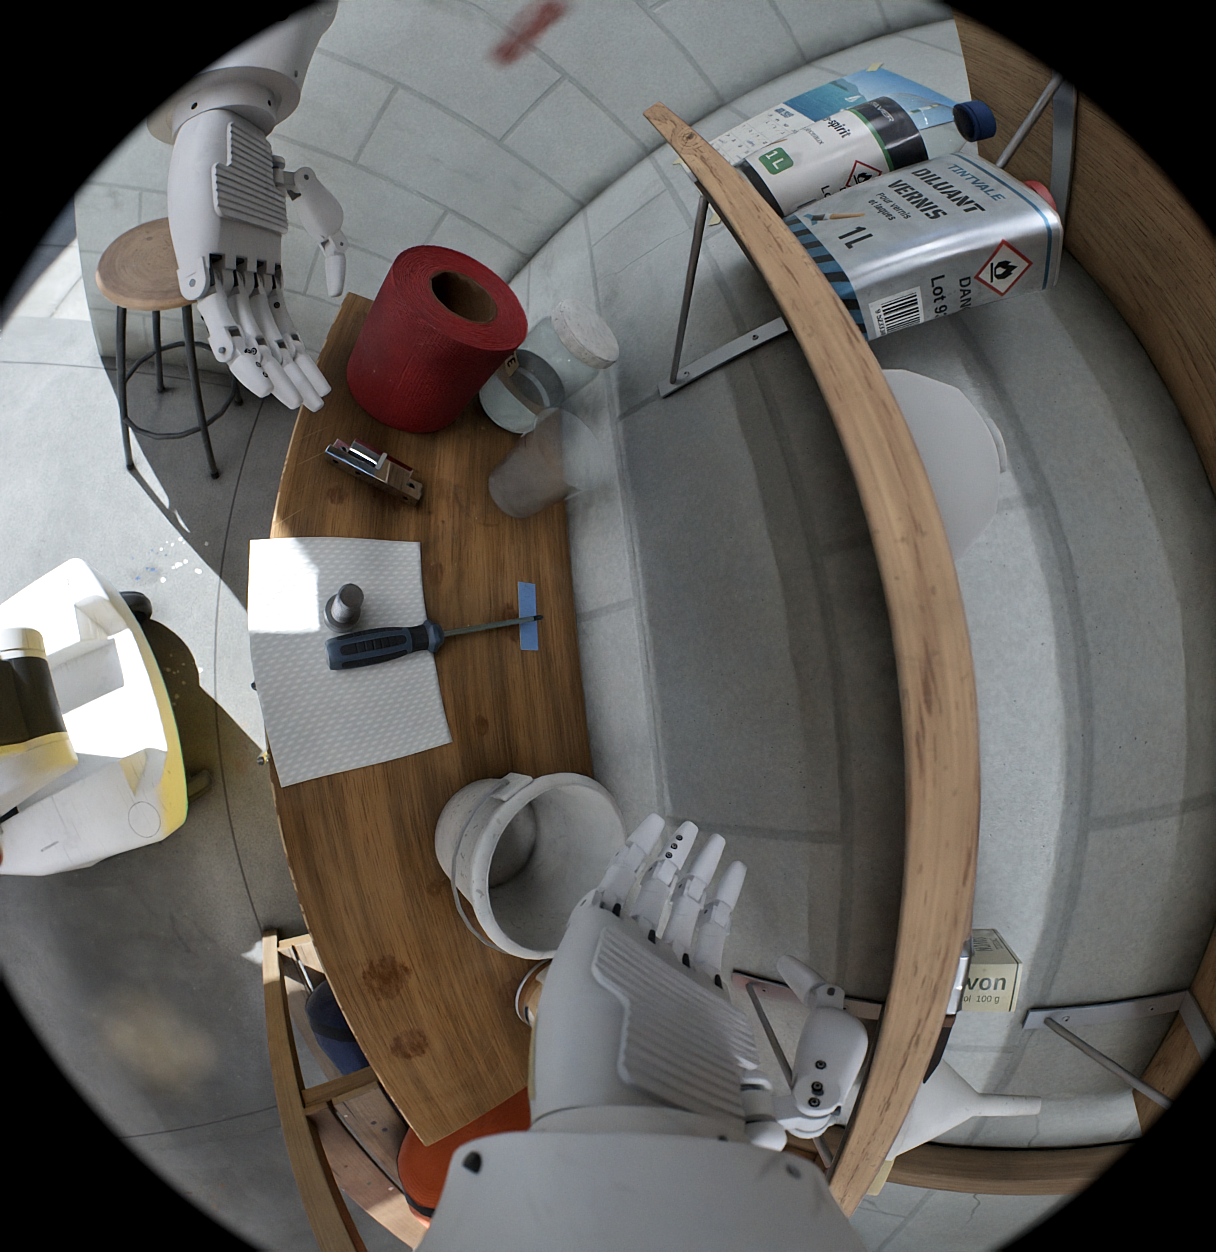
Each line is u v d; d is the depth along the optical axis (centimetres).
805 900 28.0
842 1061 6.4
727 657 34.5
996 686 19.5
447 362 24.8
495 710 36.8
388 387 26.0
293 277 46.0
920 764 7.4
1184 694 8.8
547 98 25.2
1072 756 15.1
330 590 25.7
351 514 27.6
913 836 7.3
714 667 35.3
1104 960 9.0
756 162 14.3
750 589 33.0
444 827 27.7
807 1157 16.1
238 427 67.5
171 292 18.4
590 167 42.4
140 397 39.8
